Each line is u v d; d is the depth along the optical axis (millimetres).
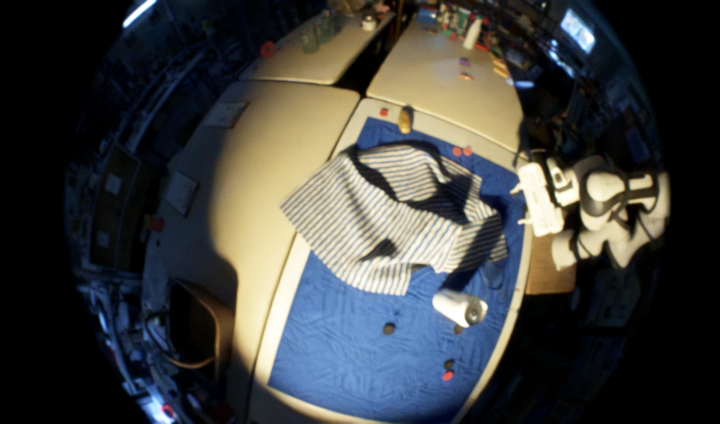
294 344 400
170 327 281
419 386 359
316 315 429
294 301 438
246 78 717
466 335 407
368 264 432
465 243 470
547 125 1430
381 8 943
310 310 433
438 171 522
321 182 534
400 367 384
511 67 2054
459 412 303
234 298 430
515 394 634
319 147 573
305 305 436
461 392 337
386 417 317
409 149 546
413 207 472
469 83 703
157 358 202
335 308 437
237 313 416
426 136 590
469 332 409
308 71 701
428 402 334
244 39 1278
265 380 349
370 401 343
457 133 601
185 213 499
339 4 739
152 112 749
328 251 477
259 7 1125
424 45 801
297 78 686
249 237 487
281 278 459
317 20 936
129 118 888
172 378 184
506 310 422
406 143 579
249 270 459
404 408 329
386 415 320
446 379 356
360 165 533
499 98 687
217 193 526
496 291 443
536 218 365
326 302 441
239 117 621
